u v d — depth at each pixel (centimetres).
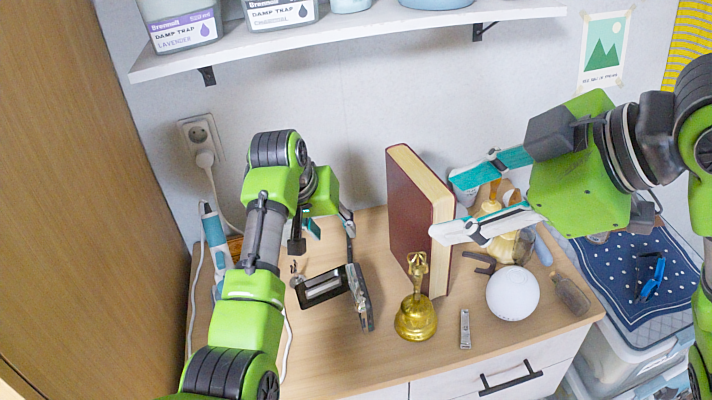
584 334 79.3
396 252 88.5
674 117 22.8
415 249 77.3
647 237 93.8
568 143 28.8
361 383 69.2
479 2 67.7
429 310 72.5
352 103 87.8
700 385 33.0
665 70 98.2
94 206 56.8
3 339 31.6
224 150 88.0
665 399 114.0
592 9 84.4
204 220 78.3
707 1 82.3
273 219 52.6
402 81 87.0
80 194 53.1
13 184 38.1
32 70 44.0
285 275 89.5
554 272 79.2
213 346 43.9
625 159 25.9
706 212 24.1
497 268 85.3
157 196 86.0
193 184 91.2
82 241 51.4
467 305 79.3
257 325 44.2
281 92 83.1
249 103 83.0
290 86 82.8
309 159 62.7
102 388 47.1
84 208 53.6
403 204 76.3
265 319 45.1
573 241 96.1
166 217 89.3
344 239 96.2
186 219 96.3
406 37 81.4
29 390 33.3
